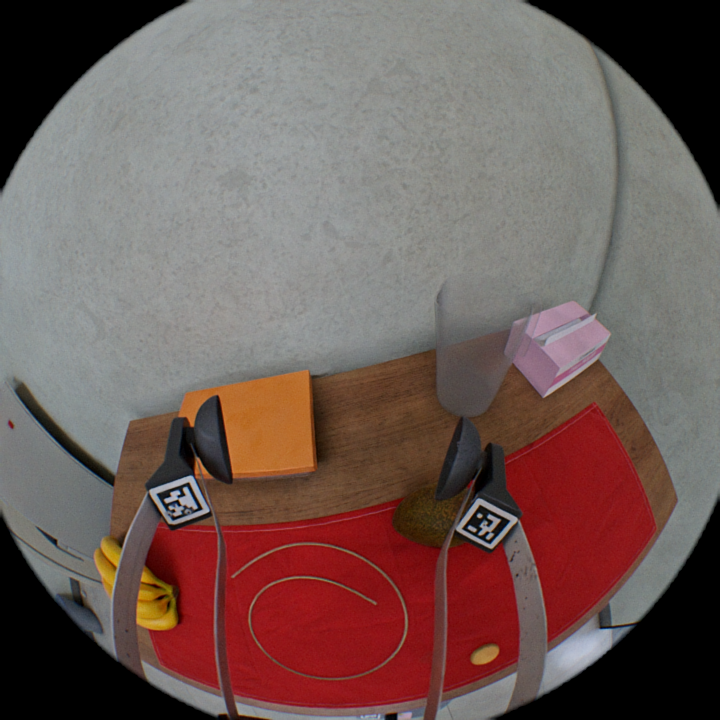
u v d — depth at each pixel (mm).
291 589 192
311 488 292
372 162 249
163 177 189
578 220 337
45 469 228
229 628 137
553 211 321
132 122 111
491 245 356
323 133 214
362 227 306
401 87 179
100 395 359
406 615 158
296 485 296
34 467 177
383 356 466
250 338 377
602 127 162
